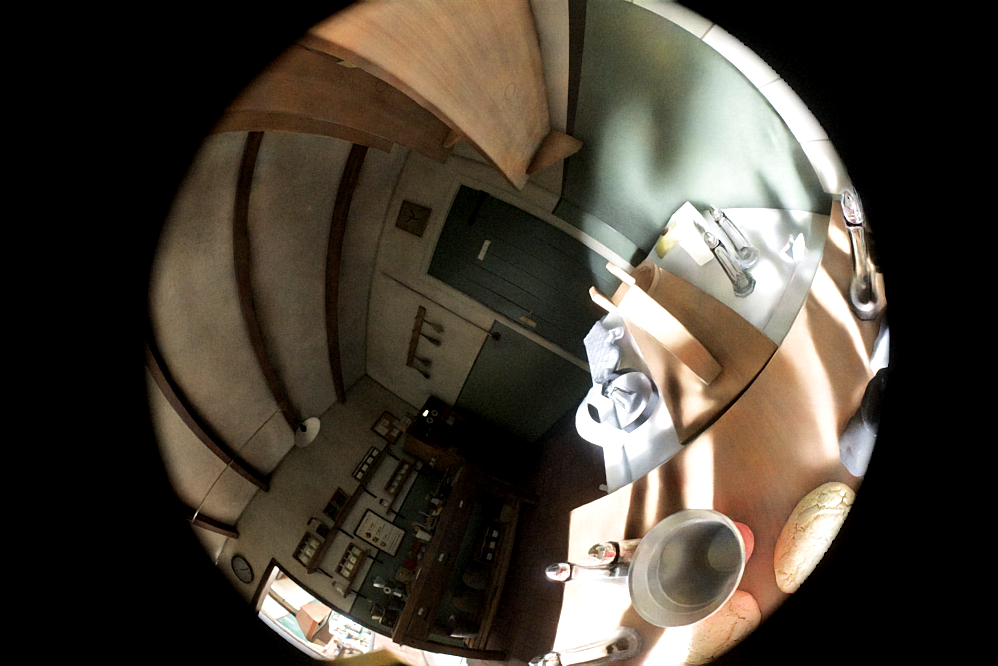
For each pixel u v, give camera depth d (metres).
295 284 0.957
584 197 0.987
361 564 0.799
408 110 0.256
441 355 2.164
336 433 1.787
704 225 0.287
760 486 0.065
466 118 0.159
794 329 0.082
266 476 0.814
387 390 2.663
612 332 0.538
